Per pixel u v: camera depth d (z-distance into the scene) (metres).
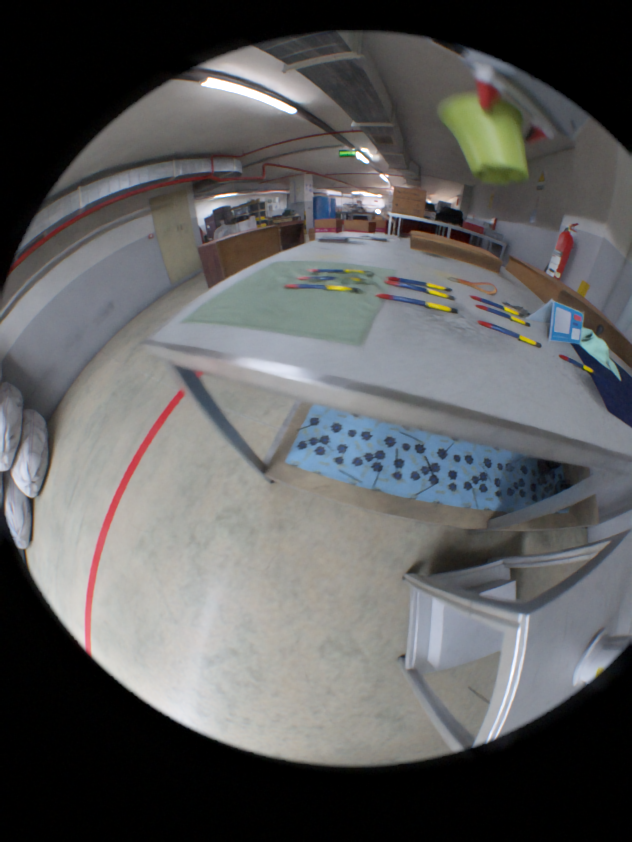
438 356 0.218
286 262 0.455
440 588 0.349
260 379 0.205
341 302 0.287
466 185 3.741
